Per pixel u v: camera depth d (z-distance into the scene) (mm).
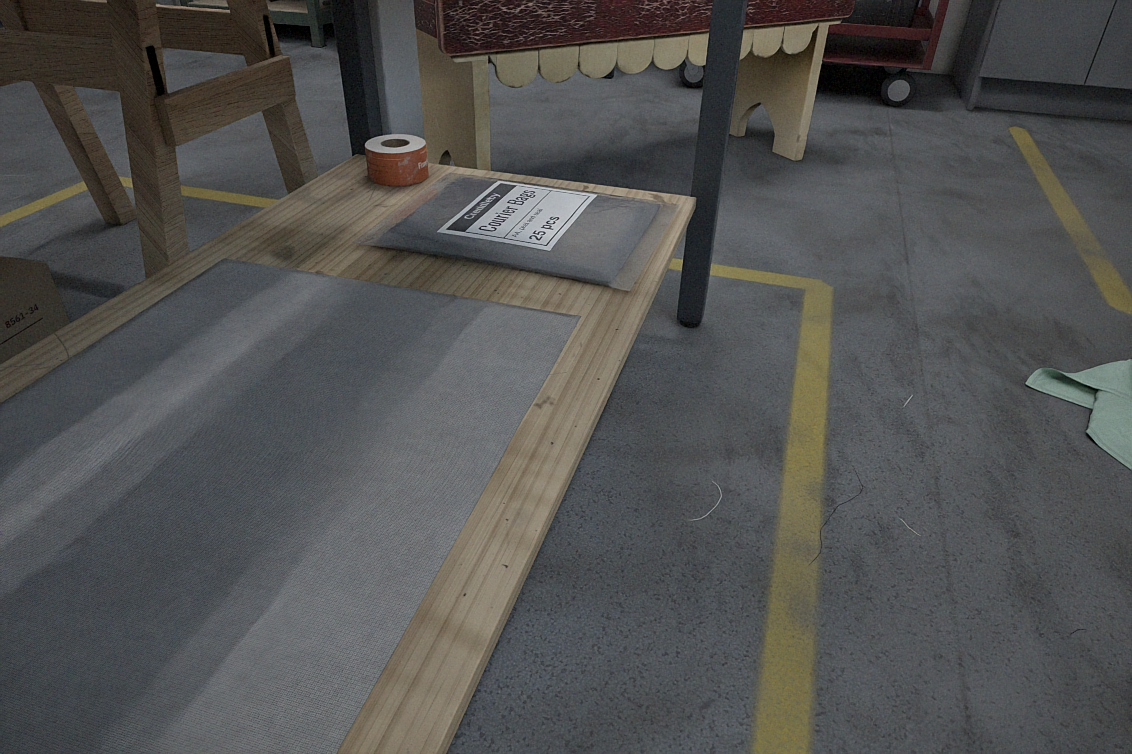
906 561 828
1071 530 871
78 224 1521
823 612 770
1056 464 966
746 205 1667
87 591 503
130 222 1534
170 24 1181
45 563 522
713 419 1031
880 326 1244
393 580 516
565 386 708
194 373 713
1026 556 837
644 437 996
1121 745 659
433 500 580
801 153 1911
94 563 524
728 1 962
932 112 2311
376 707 440
